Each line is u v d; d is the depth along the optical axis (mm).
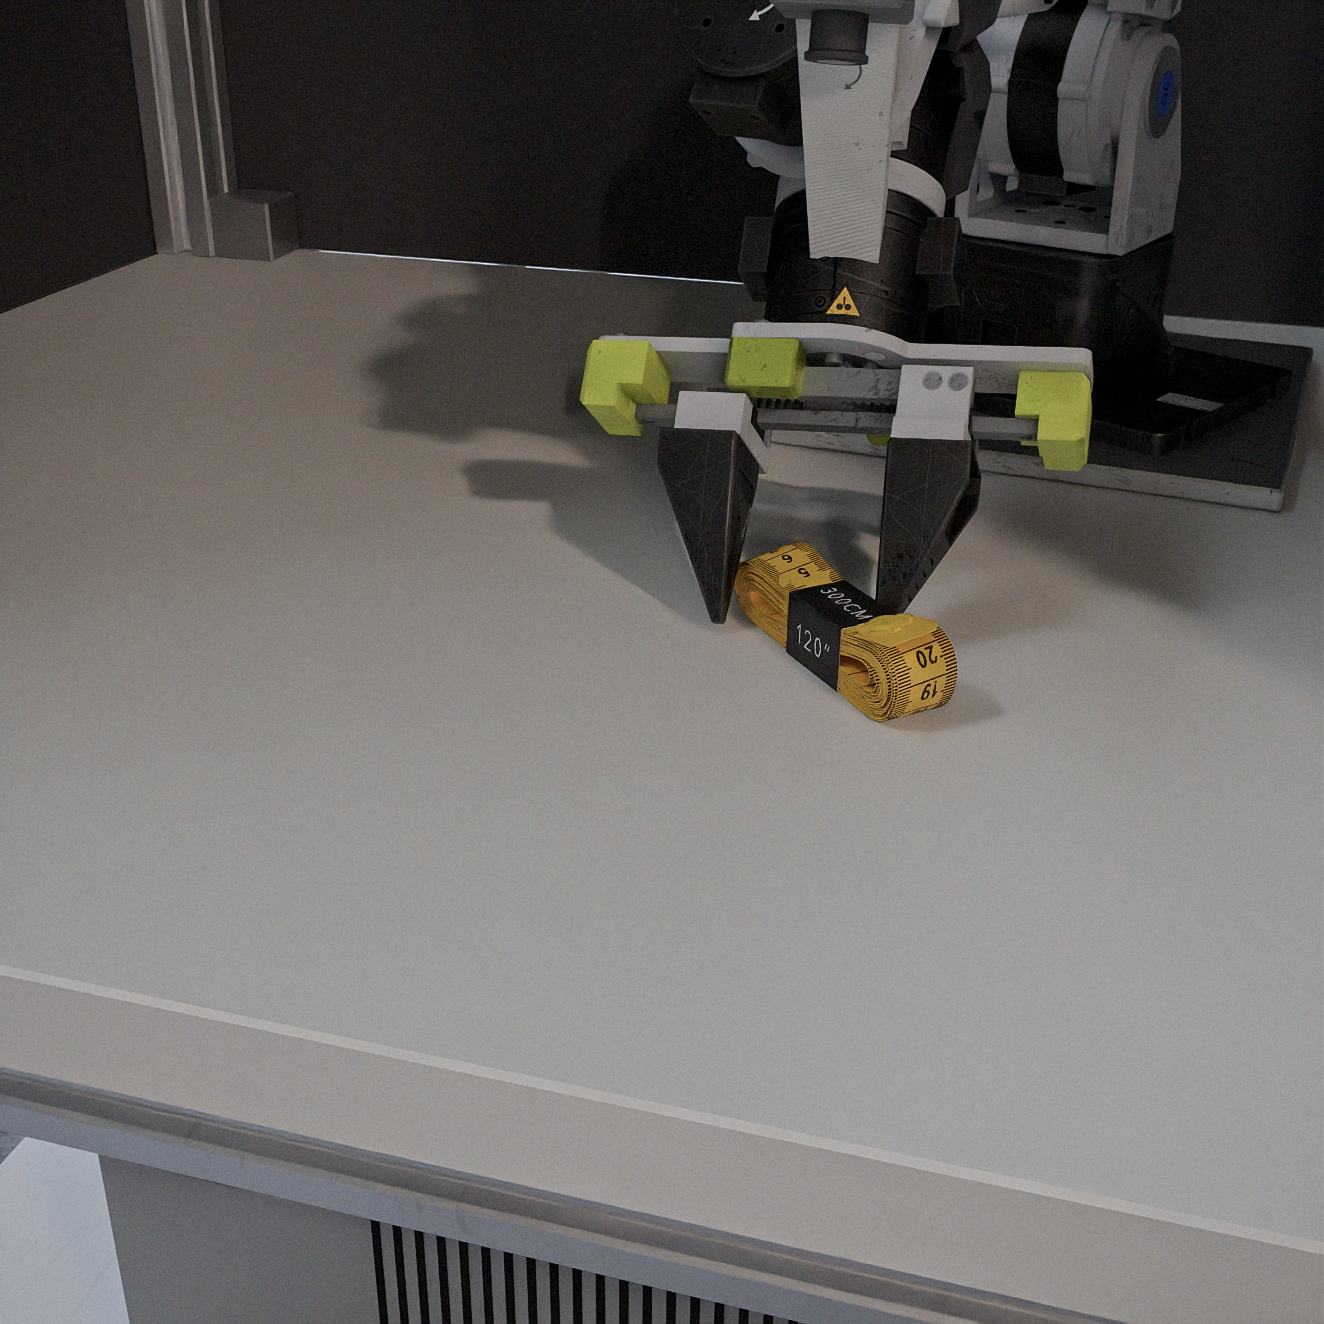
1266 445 674
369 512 625
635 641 524
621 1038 349
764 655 516
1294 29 824
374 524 613
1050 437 514
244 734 467
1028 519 623
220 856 411
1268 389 722
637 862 410
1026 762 457
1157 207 704
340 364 803
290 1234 710
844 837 421
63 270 934
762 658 514
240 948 377
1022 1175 314
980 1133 324
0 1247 913
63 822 425
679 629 533
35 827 422
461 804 434
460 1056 344
